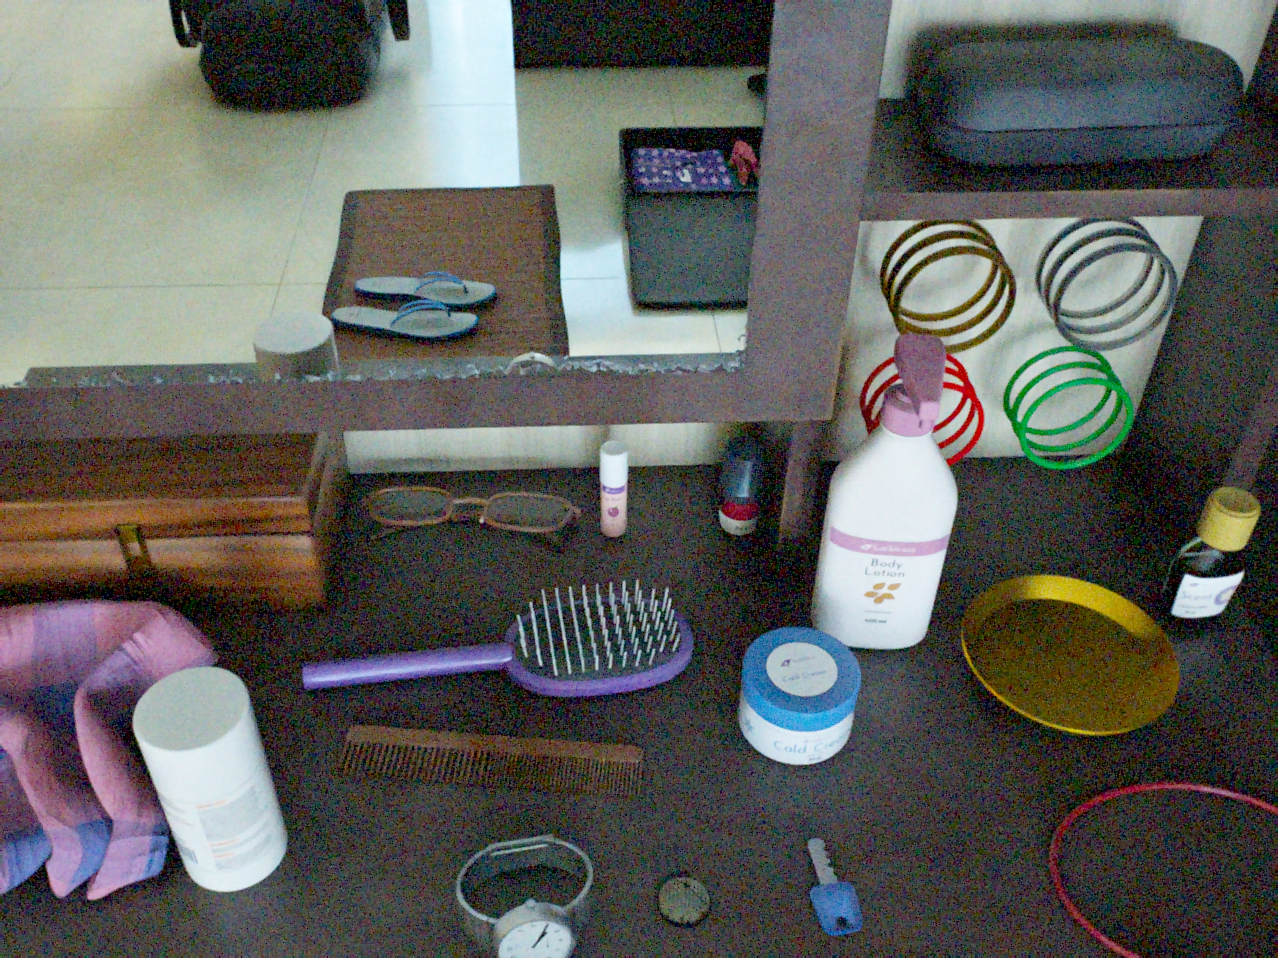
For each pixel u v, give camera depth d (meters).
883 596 0.701
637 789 0.656
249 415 0.647
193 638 0.696
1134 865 0.625
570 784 0.657
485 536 0.802
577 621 0.726
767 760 0.671
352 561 0.783
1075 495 0.841
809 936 0.593
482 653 0.707
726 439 0.848
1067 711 0.694
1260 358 0.701
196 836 0.578
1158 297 0.794
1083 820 0.645
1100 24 0.678
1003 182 0.622
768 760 0.671
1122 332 0.810
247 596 0.738
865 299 0.783
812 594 0.767
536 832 0.635
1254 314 0.706
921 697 0.706
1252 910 0.607
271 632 0.736
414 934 0.591
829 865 0.623
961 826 0.641
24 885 0.608
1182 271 0.783
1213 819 0.646
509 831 0.635
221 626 0.739
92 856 0.597
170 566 0.719
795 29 0.534
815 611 0.731
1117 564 0.791
